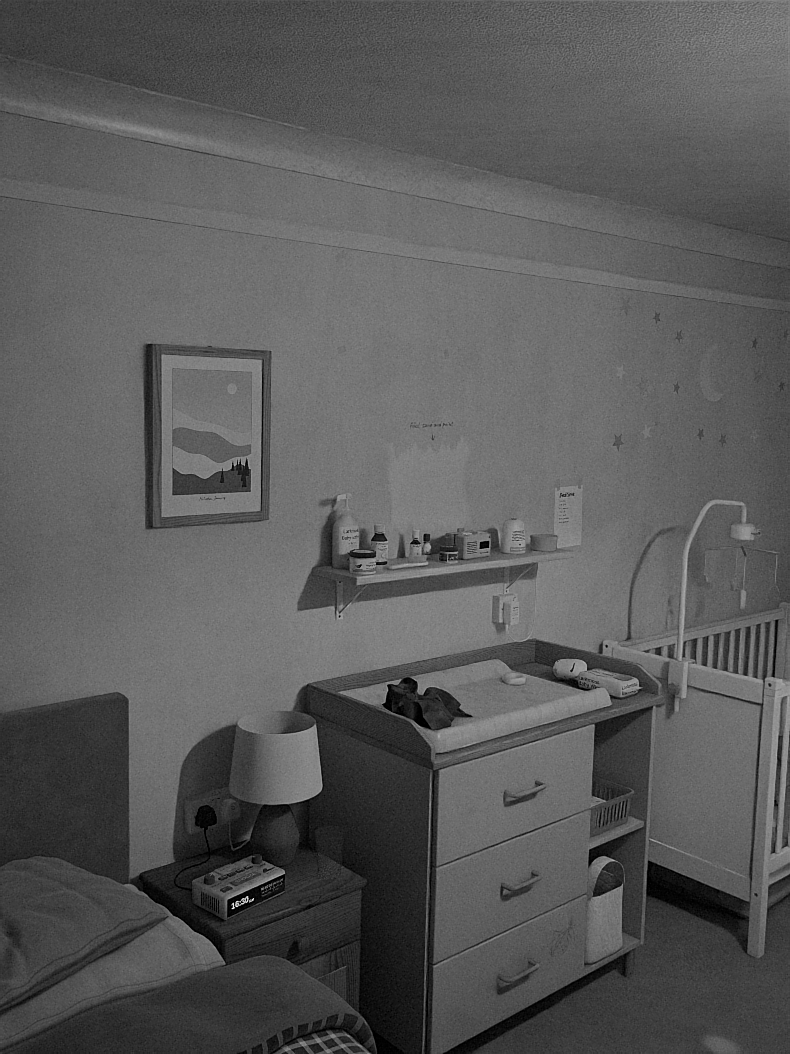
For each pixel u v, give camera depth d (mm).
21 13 1873
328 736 2832
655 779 3642
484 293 3205
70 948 1924
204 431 2586
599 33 1897
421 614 3177
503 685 3136
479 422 3252
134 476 2493
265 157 2629
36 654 2380
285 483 2787
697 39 1918
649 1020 3024
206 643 2678
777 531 4553
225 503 2652
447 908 2595
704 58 2021
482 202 3147
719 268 4034
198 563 2636
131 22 1900
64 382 2354
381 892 2702
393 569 2860
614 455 3727
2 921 1953
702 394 4053
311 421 2822
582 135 2610
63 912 1989
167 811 2656
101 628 2480
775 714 3280
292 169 2687
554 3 1760
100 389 2412
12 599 2330
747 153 2762
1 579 2308
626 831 3132
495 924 2725
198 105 2403
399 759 2613
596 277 3527
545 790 2804
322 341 2817
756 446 4360
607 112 2402
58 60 2129
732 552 4327
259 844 2626
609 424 3688
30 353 2296
